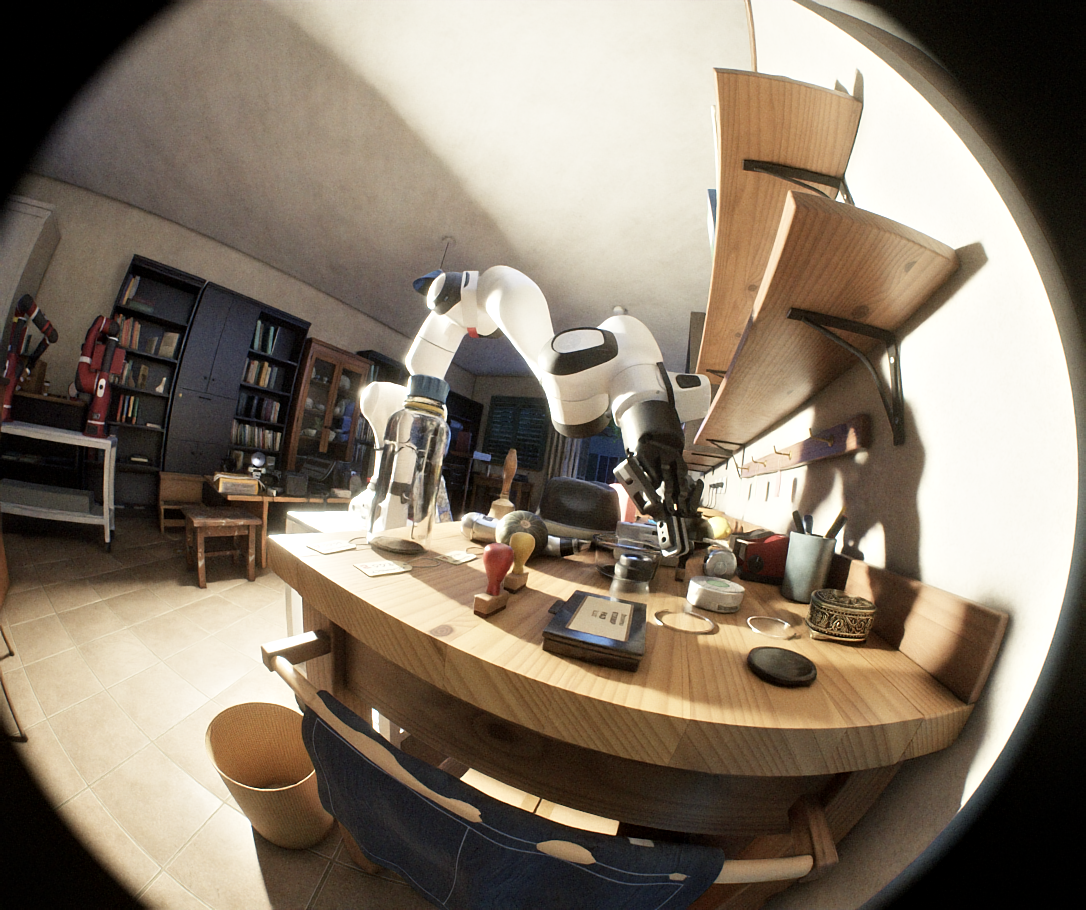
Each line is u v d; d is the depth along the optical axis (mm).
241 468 2551
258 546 1743
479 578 347
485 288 605
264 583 1541
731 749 120
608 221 1802
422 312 3717
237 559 1604
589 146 1207
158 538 1416
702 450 1498
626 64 652
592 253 2201
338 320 3492
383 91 849
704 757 125
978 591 70
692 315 1551
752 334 392
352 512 859
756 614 297
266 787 403
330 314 3367
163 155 620
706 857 78
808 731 101
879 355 271
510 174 1506
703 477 2565
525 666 186
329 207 1763
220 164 994
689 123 881
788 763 101
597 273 2460
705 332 958
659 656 210
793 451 596
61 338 675
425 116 1057
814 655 185
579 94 878
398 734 617
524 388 5950
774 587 410
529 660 195
